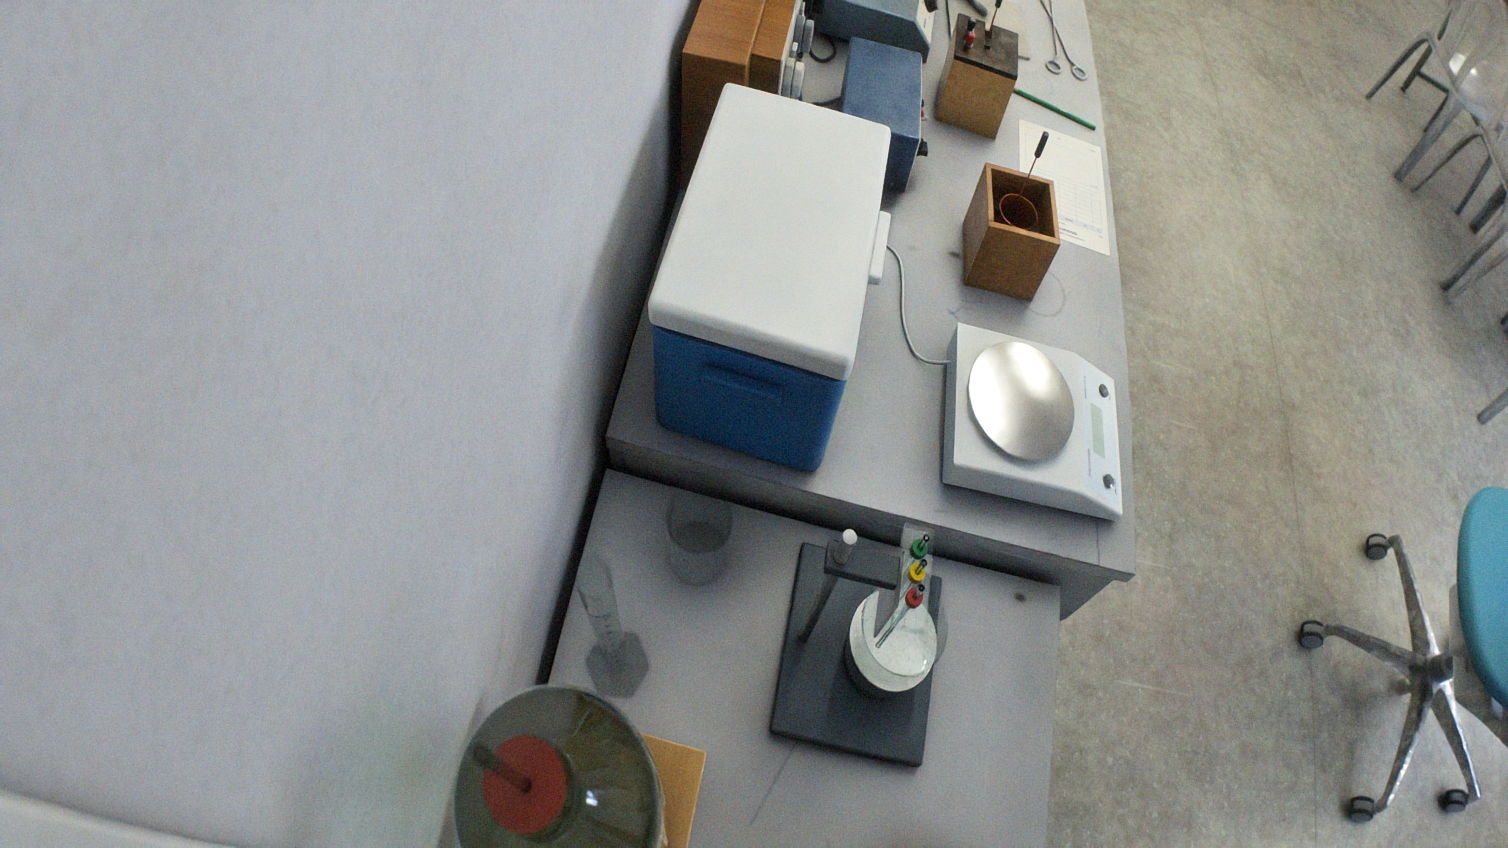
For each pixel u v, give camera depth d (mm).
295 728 330
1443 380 2030
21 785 161
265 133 244
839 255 745
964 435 843
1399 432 1915
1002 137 1140
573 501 842
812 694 794
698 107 926
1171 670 1574
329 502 340
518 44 453
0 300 144
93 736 194
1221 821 1420
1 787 153
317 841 360
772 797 761
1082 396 880
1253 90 2590
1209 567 1690
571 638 821
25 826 152
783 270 733
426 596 476
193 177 212
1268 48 2758
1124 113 2407
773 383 749
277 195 260
